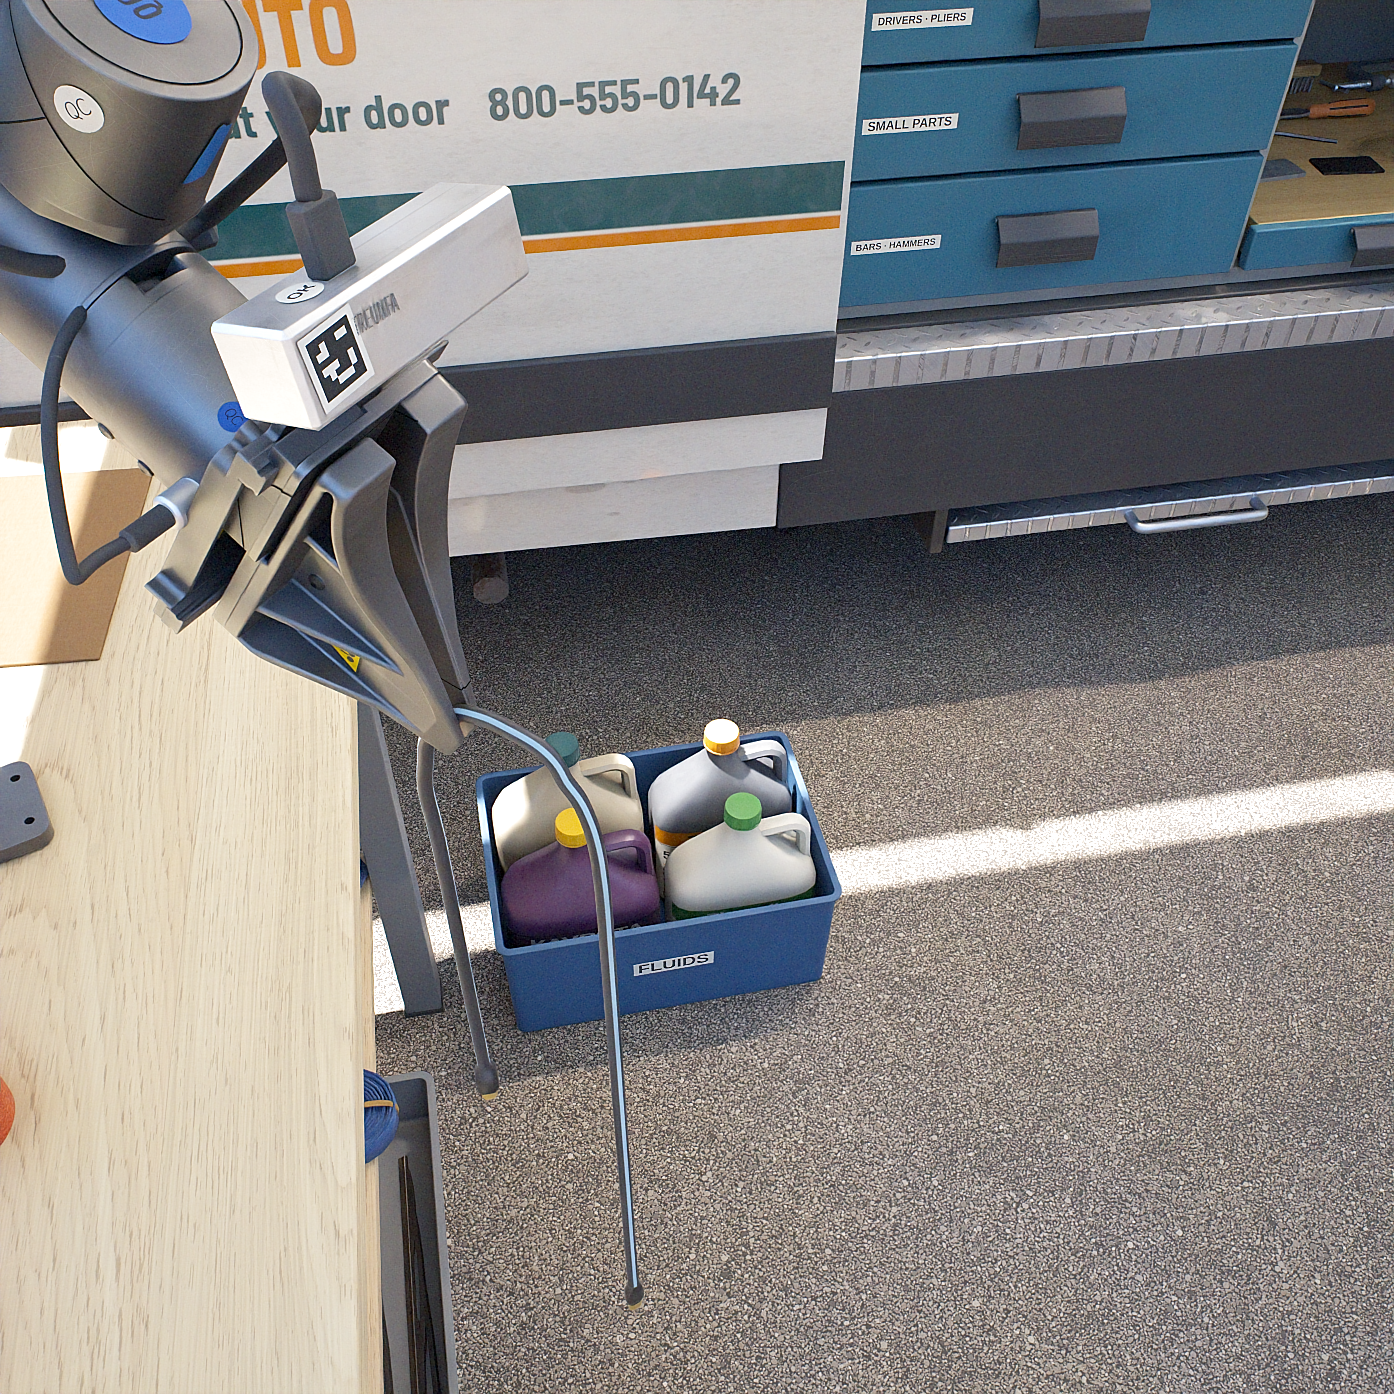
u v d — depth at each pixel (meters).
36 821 0.804
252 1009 0.726
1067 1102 1.627
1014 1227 1.517
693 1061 1.664
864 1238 1.507
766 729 2.073
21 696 0.896
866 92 1.518
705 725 2.078
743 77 1.337
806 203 1.442
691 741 2.054
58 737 0.869
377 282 0.317
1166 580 2.337
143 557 1.002
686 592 2.306
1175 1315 1.449
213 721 0.881
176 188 0.345
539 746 0.427
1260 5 1.534
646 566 2.355
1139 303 1.779
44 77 0.313
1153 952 1.783
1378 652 2.208
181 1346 0.602
